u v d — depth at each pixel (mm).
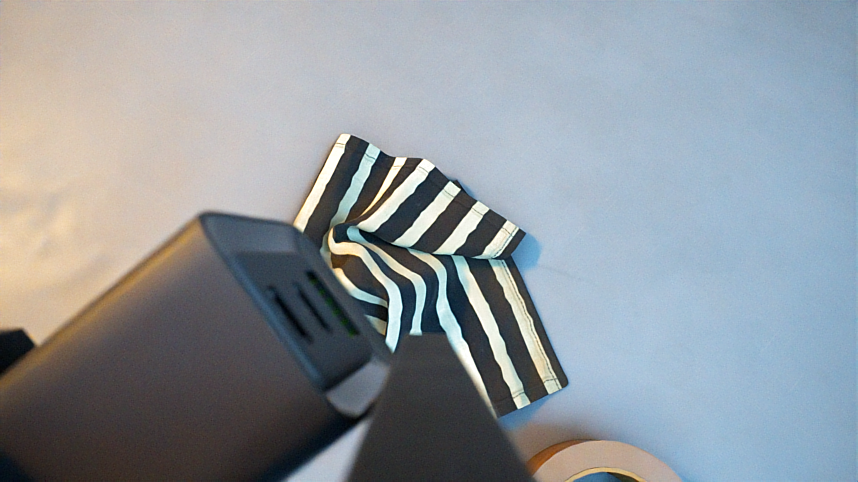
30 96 467
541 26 498
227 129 462
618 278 433
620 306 427
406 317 386
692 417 404
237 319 69
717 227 447
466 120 469
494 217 431
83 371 72
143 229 436
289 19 494
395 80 479
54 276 424
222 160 454
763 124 474
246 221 86
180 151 455
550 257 436
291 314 80
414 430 52
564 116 472
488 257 421
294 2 499
